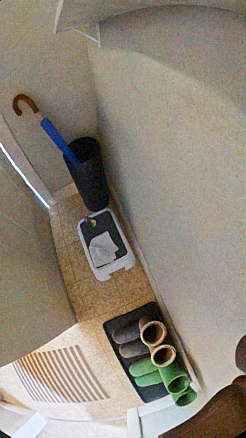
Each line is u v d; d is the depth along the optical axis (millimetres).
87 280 882
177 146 210
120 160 581
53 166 835
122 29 144
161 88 173
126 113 338
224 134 117
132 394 524
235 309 165
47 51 289
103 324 742
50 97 483
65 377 570
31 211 778
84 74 460
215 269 211
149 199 428
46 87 431
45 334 412
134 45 156
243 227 133
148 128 271
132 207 679
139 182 459
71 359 644
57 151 761
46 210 1038
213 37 51
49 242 900
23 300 402
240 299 152
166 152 248
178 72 125
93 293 848
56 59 341
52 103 513
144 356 663
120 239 761
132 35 139
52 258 850
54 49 296
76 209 1085
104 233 750
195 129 156
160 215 389
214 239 197
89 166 673
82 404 458
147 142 302
